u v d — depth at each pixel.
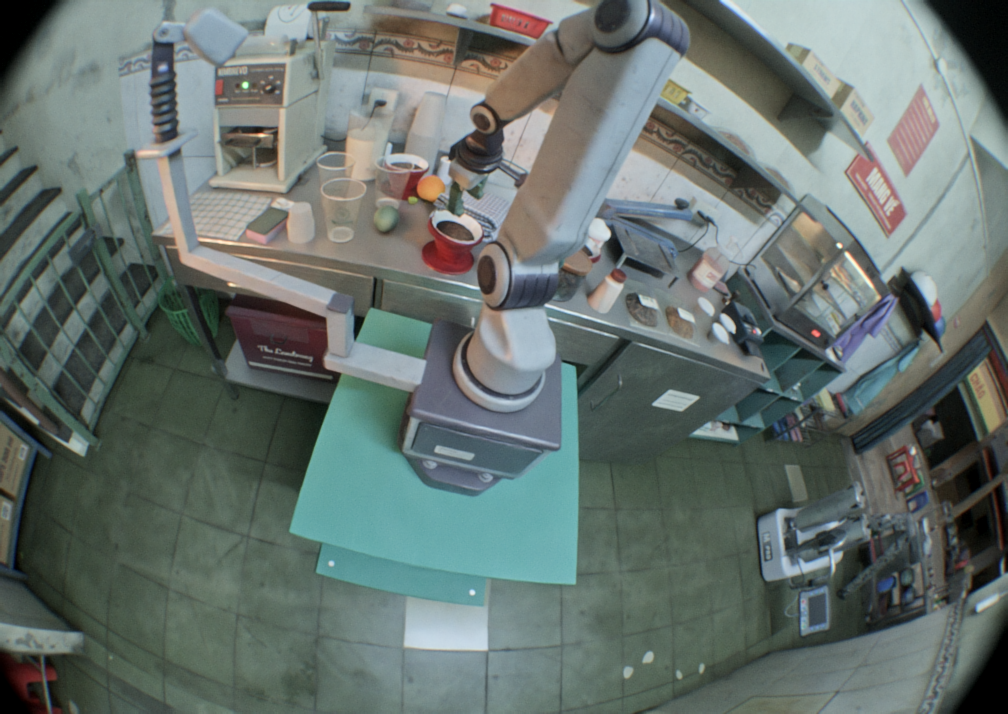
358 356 0.446
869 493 2.532
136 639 0.572
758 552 1.620
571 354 0.941
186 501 0.967
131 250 1.126
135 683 0.454
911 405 2.187
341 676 0.845
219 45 0.162
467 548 0.555
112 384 1.020
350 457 0.579
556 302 0.816
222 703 0.604
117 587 0.642
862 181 0.760
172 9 0.342
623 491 1.599
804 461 2.269
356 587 1.051
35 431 0.681
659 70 0.188
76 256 0.613
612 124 0.226
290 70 0.509
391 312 0.824
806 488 2.096
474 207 0.813
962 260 0.744
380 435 0.619
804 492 2.058
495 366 0.414
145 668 0.522
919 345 1.493
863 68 0.392
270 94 0.543
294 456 1.232
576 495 0.671
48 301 0.718
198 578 0.840
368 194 0.847
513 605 1.175
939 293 1.035
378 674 0.892
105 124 0.566
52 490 0.639
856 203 0.860
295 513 0.495
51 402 0.579
